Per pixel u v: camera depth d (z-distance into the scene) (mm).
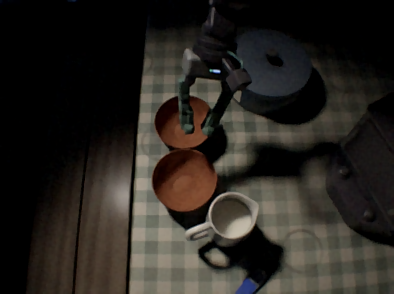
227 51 470
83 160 1018
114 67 1154
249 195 649
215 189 656
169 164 650
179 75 766
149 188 662
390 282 564
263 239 614
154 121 659
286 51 686
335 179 604
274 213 632
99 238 922
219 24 463
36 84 1559
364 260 586
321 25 819
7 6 1976
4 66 1739
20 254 1345
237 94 700
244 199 544
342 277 576
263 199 644
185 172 661
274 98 651
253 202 536
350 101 724
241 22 826
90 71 1152
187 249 612
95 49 1768
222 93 543
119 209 953
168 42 807
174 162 653
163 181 645
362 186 581
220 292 579
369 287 564
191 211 641
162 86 755
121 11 1877
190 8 852
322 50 785
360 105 720
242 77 440
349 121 704
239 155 682
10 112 1502
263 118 714
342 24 820
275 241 611
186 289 583
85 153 1029
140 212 643
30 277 880
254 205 537
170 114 700
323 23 822
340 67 763
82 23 1855
